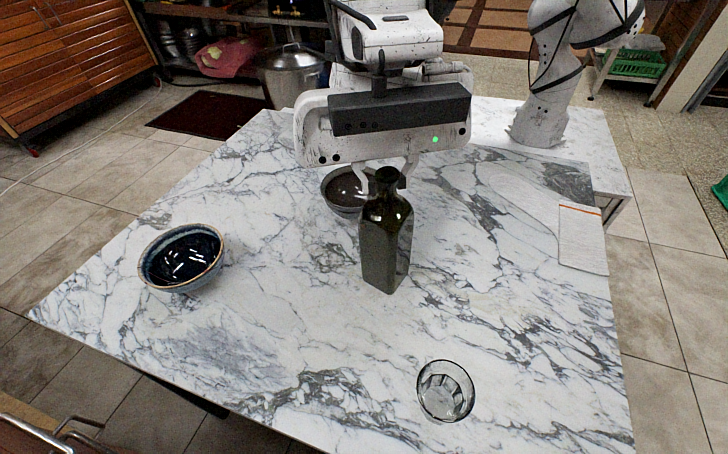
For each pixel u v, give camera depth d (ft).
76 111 7.062
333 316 1.577
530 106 3.106
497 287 1.662
